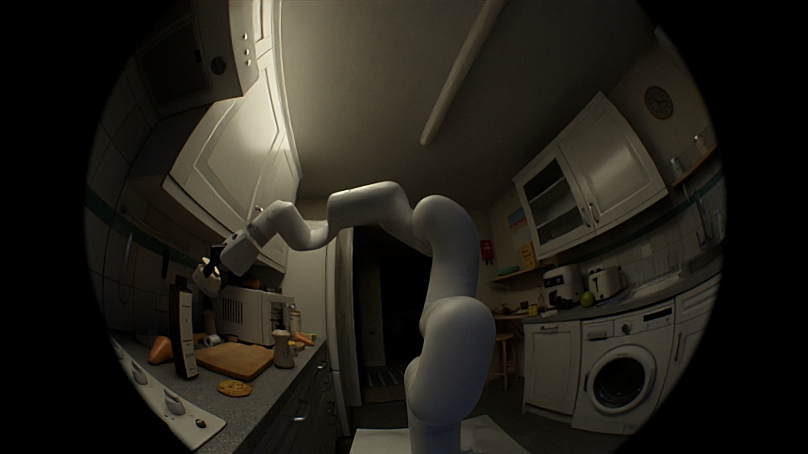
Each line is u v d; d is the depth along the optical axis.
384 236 3.466
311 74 0.869
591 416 0.299
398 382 1.973
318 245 0.473
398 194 0.408
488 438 0.226
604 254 1.001
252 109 0.573
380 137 1.429
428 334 0.216
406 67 0.913
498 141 1.490
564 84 0.874
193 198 0.332
